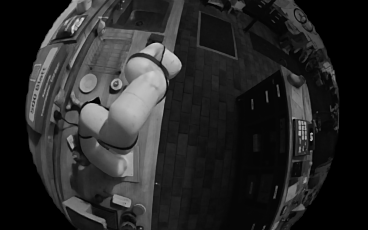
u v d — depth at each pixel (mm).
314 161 2521
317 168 2248
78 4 312
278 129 1247
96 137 338
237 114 2079
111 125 286
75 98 688
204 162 1791
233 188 1797
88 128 330
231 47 2396
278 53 2874
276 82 1353
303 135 1037
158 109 863
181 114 1866
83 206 491
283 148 1120
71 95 704
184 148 1773
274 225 810
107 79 825
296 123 1069
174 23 1062
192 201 1628
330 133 3440
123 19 1067
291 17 2709
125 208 670
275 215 856
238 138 1992
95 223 376
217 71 2173
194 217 1573
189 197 1634
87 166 674
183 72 2018
